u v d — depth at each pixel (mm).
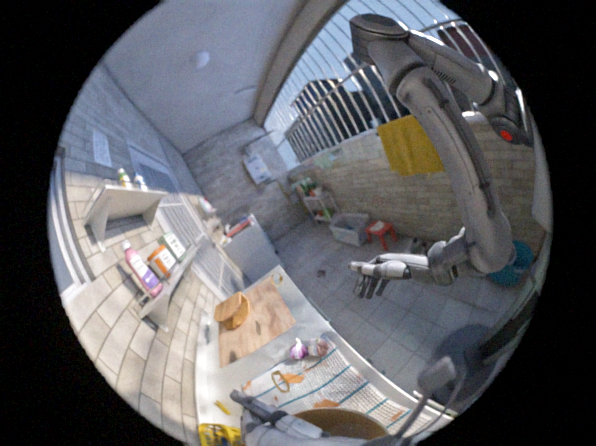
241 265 1947
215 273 1126
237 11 351
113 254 231
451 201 835
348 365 214
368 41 103
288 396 182
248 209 3099
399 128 573
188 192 1690
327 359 249
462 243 78
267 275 720
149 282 281
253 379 244
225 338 426
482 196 77
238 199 2991
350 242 1952
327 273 1724
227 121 2424
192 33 361
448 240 995
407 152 612
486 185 67
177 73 696
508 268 255
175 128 1506
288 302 492
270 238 3358
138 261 274
